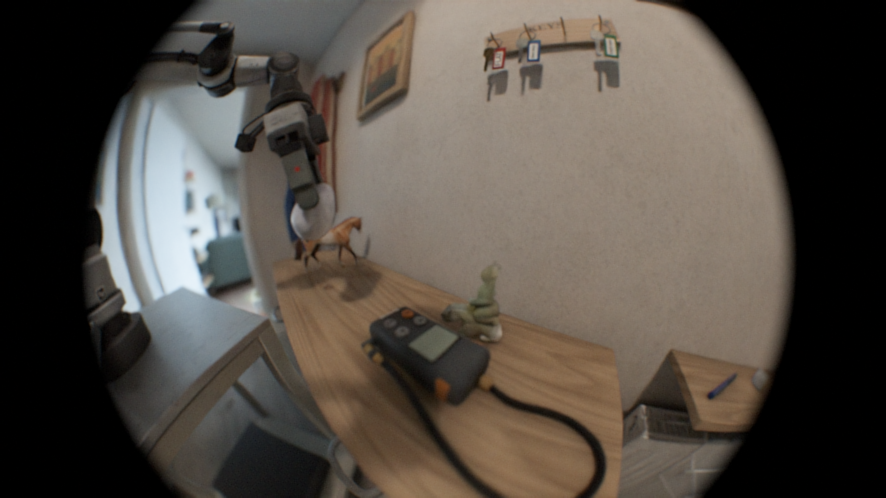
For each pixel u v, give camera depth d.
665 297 0.139
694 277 0.103
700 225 0.088
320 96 0.509
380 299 0.344
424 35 0.257
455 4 0.177
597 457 0.063
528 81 0.191
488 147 0.271
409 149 0.383
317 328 0.239
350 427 0.112
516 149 0.244
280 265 0.488
